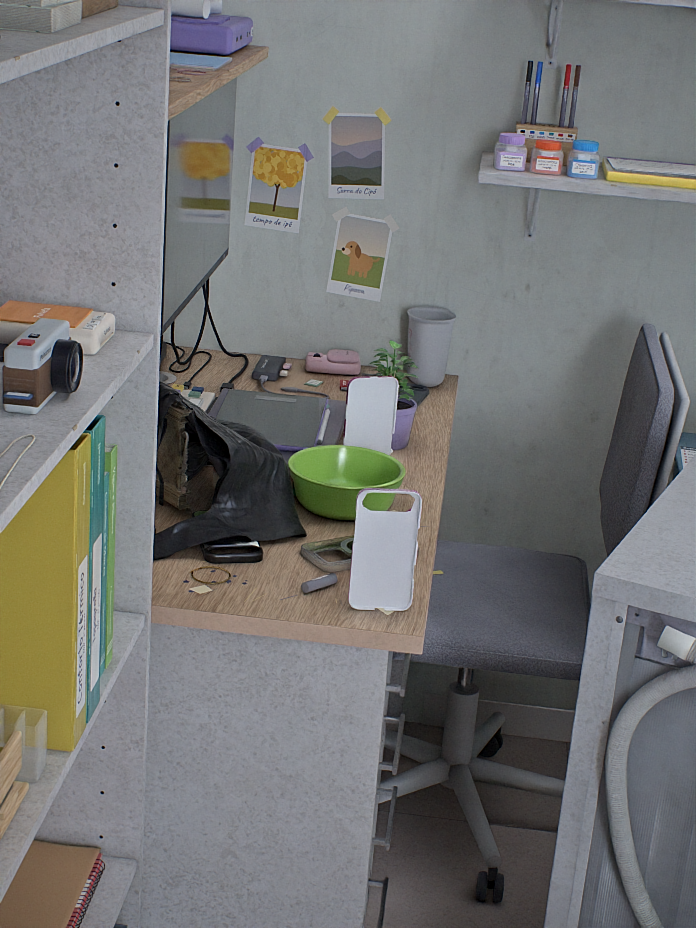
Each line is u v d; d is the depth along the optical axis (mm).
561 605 2597
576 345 2808
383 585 1893
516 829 2784
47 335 1426
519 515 2934
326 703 1922
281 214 2780
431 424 2569
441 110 2688
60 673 1479
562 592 2647
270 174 2757
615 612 1730
